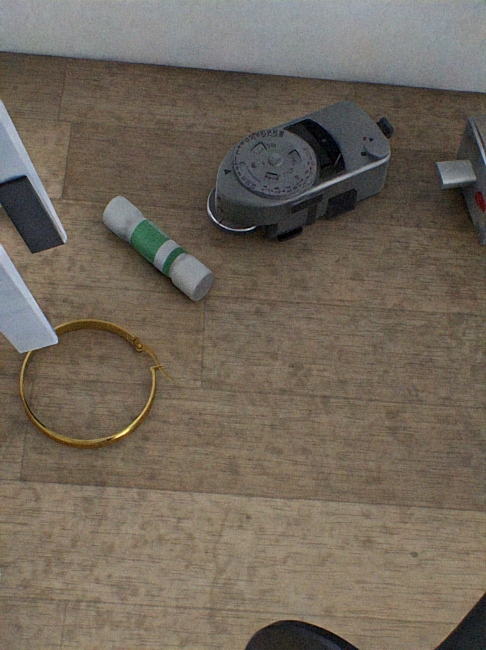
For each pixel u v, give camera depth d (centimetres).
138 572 44.2
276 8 56.4
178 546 44.9
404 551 45.6
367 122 54.1
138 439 47.2
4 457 46.3
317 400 48.9
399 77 59.2
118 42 58.0
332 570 44.9
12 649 42.2
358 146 53.3
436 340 51.0
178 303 50.9
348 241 53.5
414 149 56.9
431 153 56.8
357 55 58.3
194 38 57.7
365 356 50.2
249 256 52.6
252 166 51.8
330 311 51.3
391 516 46.3
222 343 50.0
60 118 55.9
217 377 49.1
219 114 57.0
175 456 46.9
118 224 51.5
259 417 48.2
